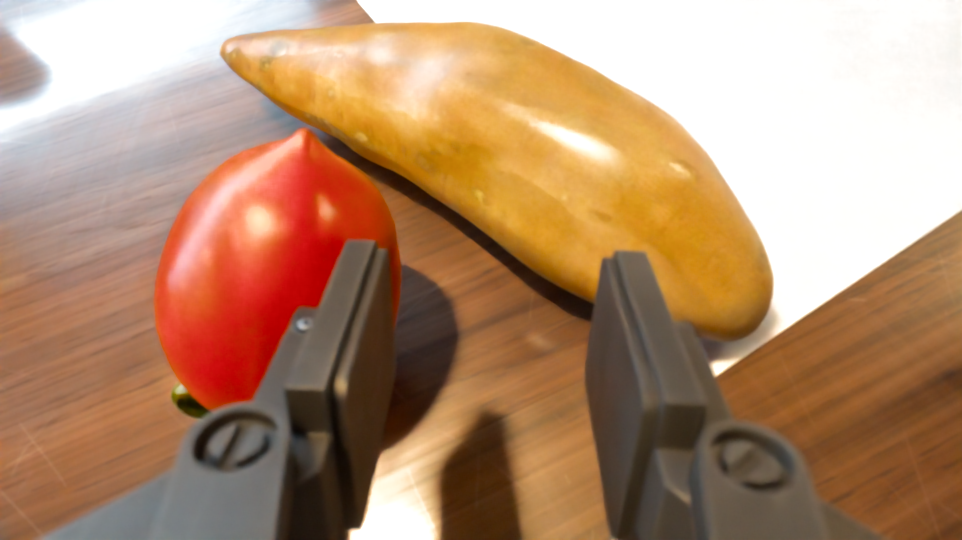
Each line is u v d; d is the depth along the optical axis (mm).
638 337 89
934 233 193
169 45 266
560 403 173
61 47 270
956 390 168
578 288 166
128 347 192
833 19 245
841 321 180
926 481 157
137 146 236
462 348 184
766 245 194
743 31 245
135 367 189
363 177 147
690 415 77
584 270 161
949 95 220
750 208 202
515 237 169
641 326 89
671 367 81
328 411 79
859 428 164
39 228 219
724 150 215
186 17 275
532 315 188
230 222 126
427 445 170
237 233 125
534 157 158
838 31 241
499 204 169
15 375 190
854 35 239
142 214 219
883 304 182
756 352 177
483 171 169
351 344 86
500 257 199
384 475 167
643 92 232
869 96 223
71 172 232
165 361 189
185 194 222
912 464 159
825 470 160
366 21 265
